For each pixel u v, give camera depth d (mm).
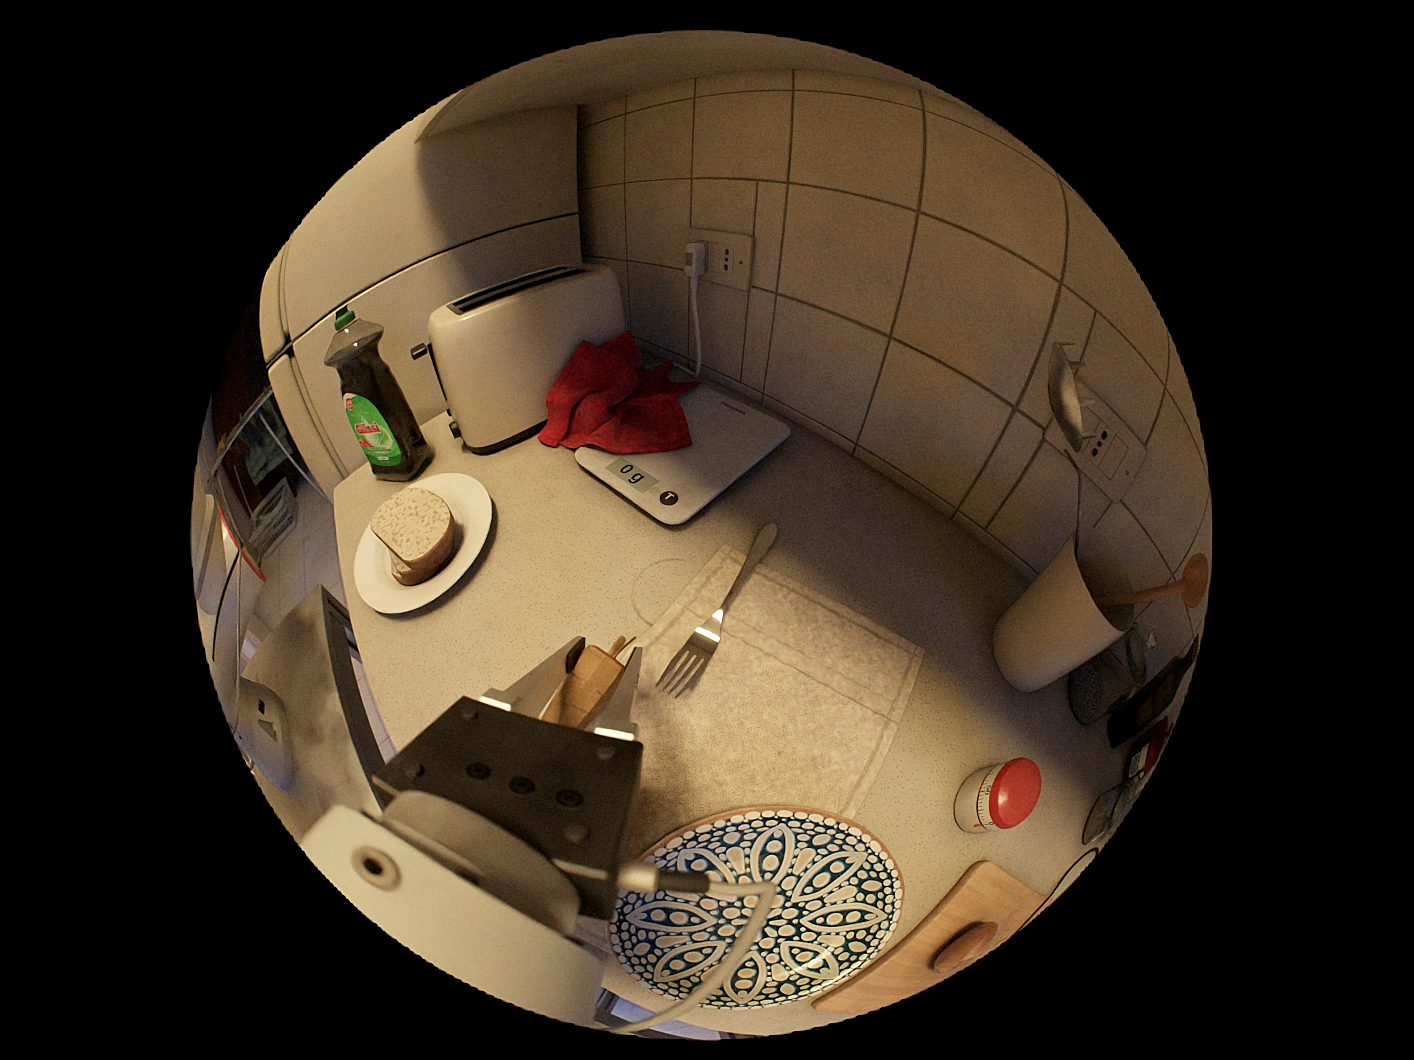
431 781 76
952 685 282
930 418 365
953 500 396
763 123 236
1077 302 157
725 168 317
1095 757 192
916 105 104
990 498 354
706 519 395
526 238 458
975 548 381
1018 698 264
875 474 451
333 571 1321
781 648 307
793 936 149
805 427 508
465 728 107
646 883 74
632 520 392
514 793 85
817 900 169
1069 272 143
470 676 278
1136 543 204
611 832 80
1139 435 161
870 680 288
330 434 392
